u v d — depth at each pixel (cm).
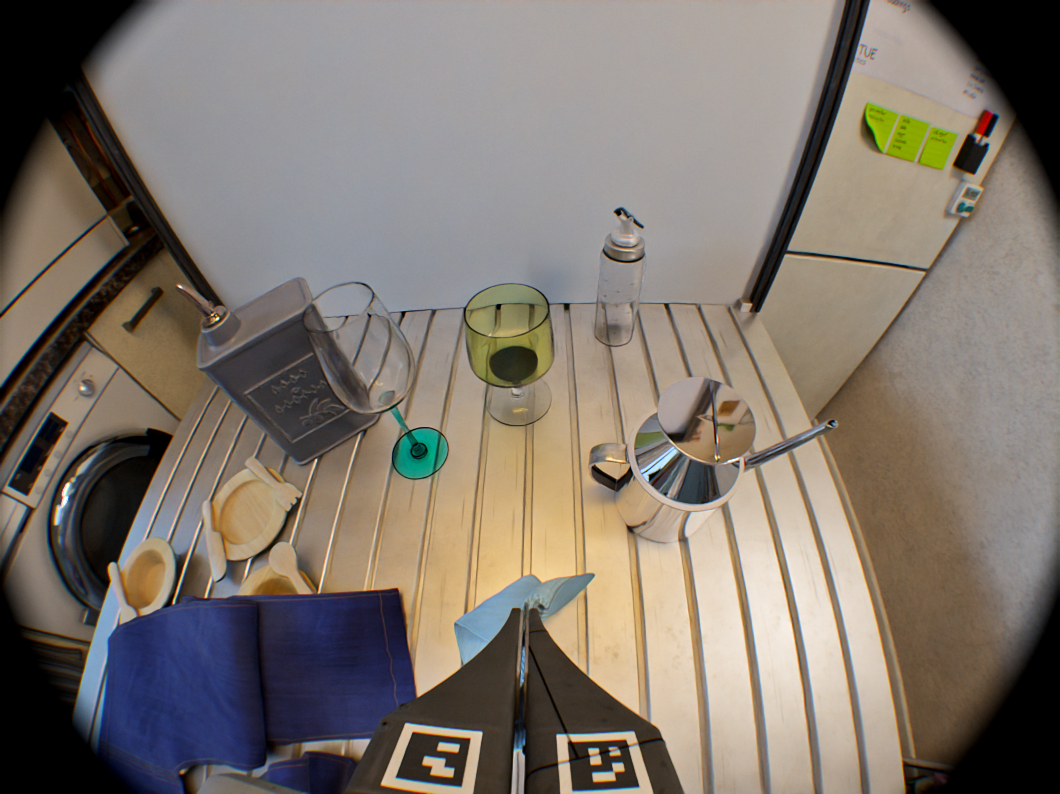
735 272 54.2
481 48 31.5
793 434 43.8
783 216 44.9
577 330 57.2
